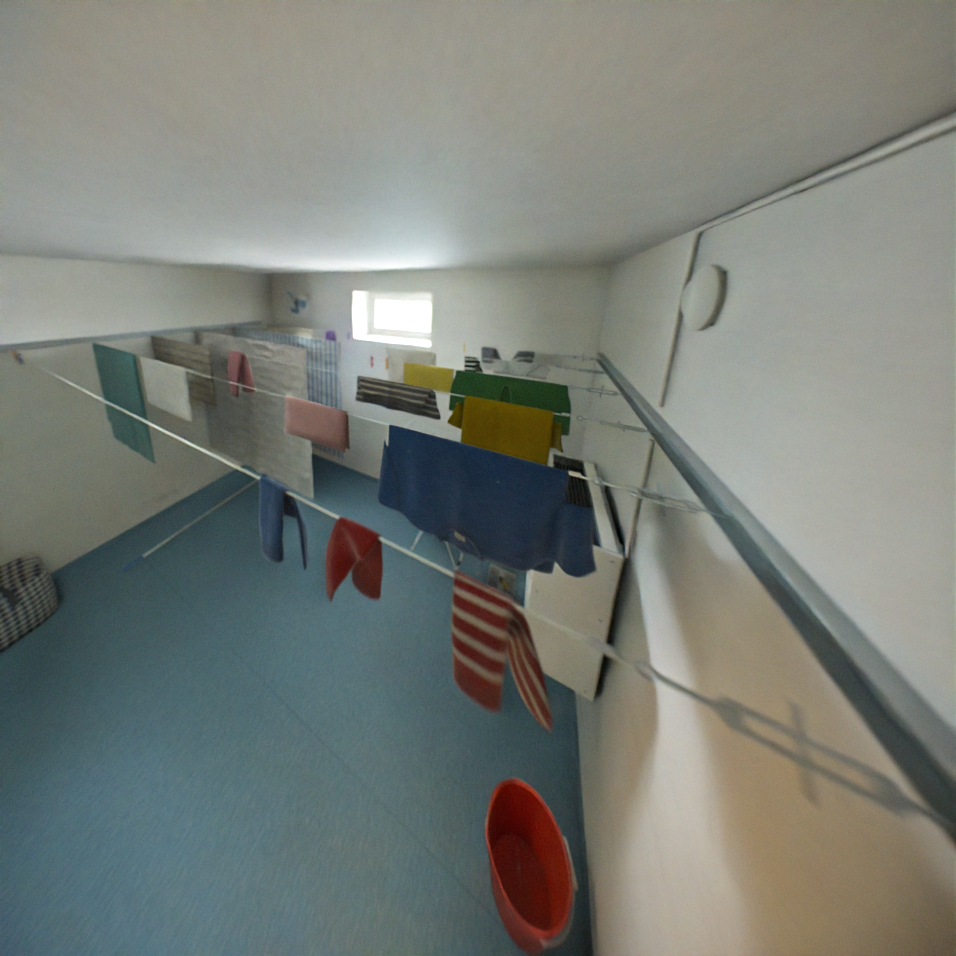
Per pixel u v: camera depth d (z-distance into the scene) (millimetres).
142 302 2371
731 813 457
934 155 304
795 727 254
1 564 1865
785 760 383
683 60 229
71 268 1999
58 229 953
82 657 1646
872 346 340
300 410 1017
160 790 1215
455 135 343
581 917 980
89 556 2243
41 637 1736
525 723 1420
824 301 405
